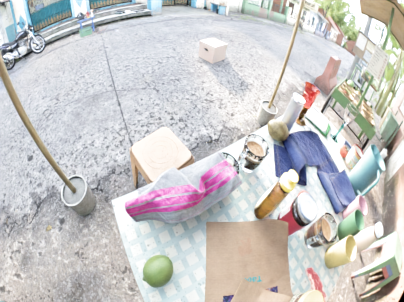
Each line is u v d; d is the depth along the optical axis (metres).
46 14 4.416
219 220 0.381
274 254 0.308
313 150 0.527
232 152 0.522
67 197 0.910
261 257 0.308
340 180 0.413
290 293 0.226
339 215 0.336
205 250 0.334
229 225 0.369
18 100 0.452
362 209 0.262
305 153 0.512
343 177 0.410
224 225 0.370
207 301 0.253
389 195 0.688
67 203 0.887
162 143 0.920
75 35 4.306
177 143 0.923
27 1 3.522
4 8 2.598
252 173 0.470
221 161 0.388
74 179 1.005
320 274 0.236
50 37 4.047
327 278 0.219
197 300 0.258
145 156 0.859
